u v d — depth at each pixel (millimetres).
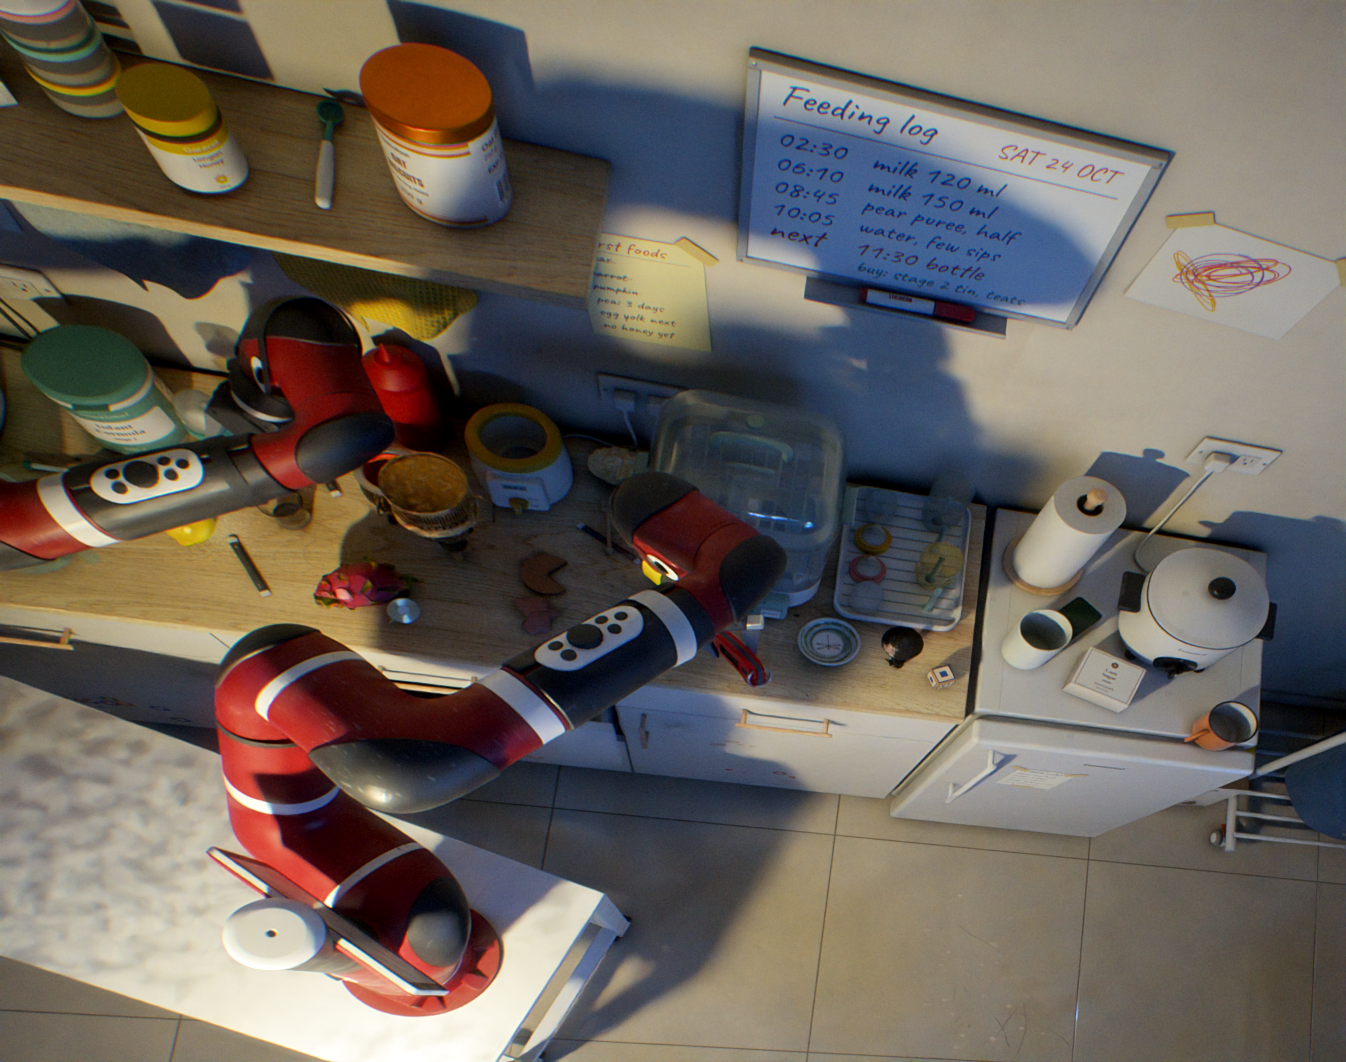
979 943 2657
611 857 2488
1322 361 1466
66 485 1160
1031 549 1797
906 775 2447
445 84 1019
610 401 1660
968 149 1132
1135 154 1122
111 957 1542
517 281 1143
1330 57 1011
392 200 1126
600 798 2503
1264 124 1089
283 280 1430
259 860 1304
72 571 1559
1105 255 1272
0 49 1060
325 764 982
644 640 1071
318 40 1060
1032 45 1017
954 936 2645
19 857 1535
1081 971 2706
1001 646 1875
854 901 2602
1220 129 1099
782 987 2531
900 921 2620
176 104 997
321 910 1189
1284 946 2846
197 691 1966
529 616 1675
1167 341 1443
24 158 1049
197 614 1589
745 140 1135
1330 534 1967
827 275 1336
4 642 1619
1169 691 1936
